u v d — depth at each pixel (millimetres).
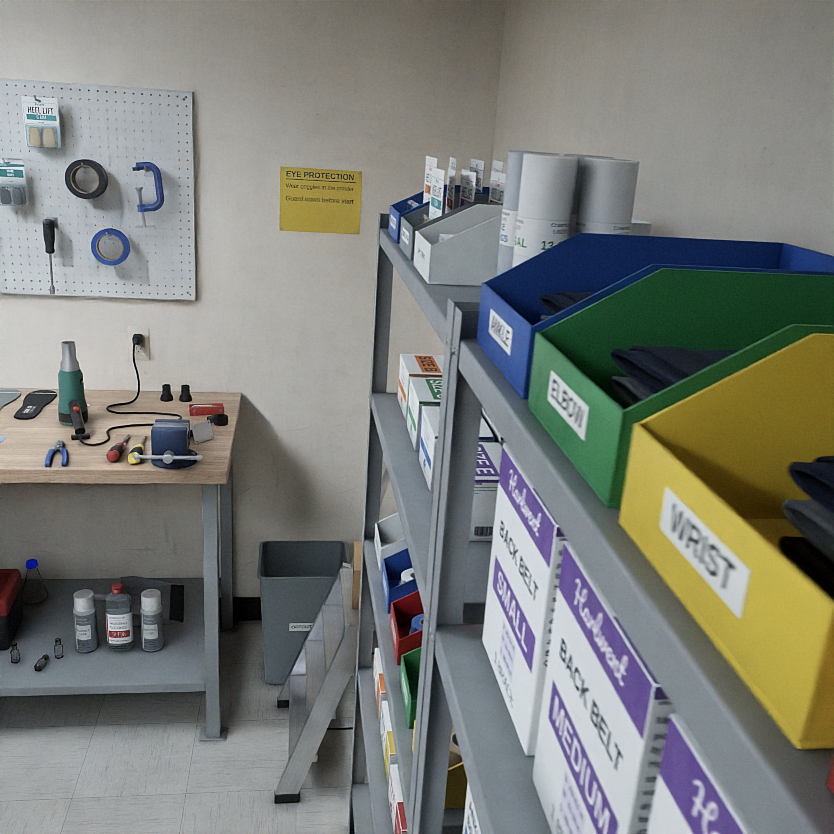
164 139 2670
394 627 1633
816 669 327
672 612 430
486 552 1253
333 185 2796
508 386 783
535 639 827
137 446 2392
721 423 508
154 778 2487
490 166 2843
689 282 709
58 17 2543
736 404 506
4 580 2719
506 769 835
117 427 2578
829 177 1050
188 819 2353
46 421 2598
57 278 2766
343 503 3176
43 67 2581
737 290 717
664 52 1526
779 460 522
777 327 733
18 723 2667
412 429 1654
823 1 1068
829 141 1051
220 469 2340
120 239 2692
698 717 383
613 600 485
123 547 3123
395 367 3029
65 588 3038
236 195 2771
